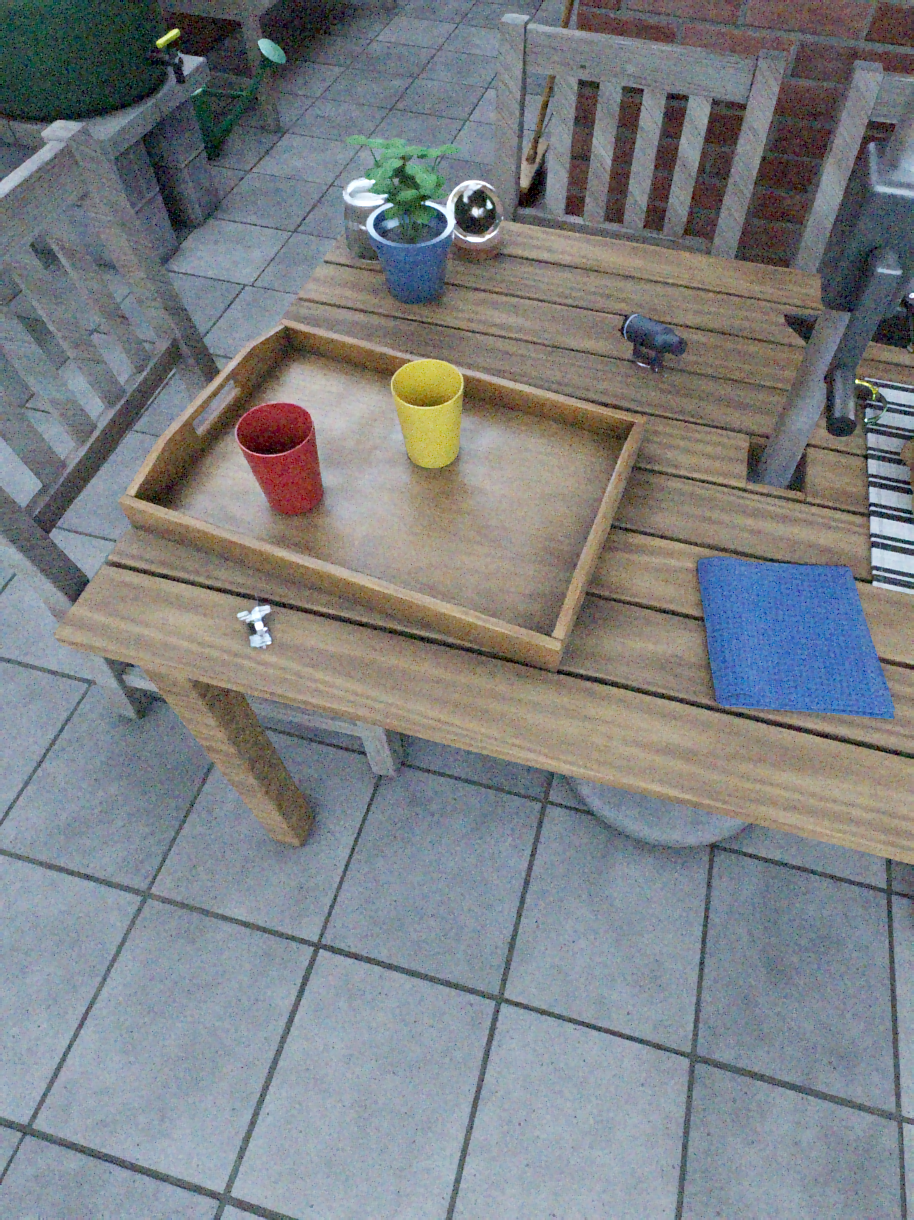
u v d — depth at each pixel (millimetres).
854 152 1310
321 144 2789
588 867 1300
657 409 934
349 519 804
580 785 1332
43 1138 1063
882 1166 1072
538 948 1224
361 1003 1170
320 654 717
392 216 938
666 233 1486
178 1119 1079
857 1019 1179
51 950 1201
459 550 784
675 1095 1113
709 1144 1081
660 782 653
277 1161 1055
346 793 1363
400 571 766
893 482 868
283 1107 1091
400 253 964
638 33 1510
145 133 2028
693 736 679
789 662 720
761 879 1297
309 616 741
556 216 1517
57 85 1855
